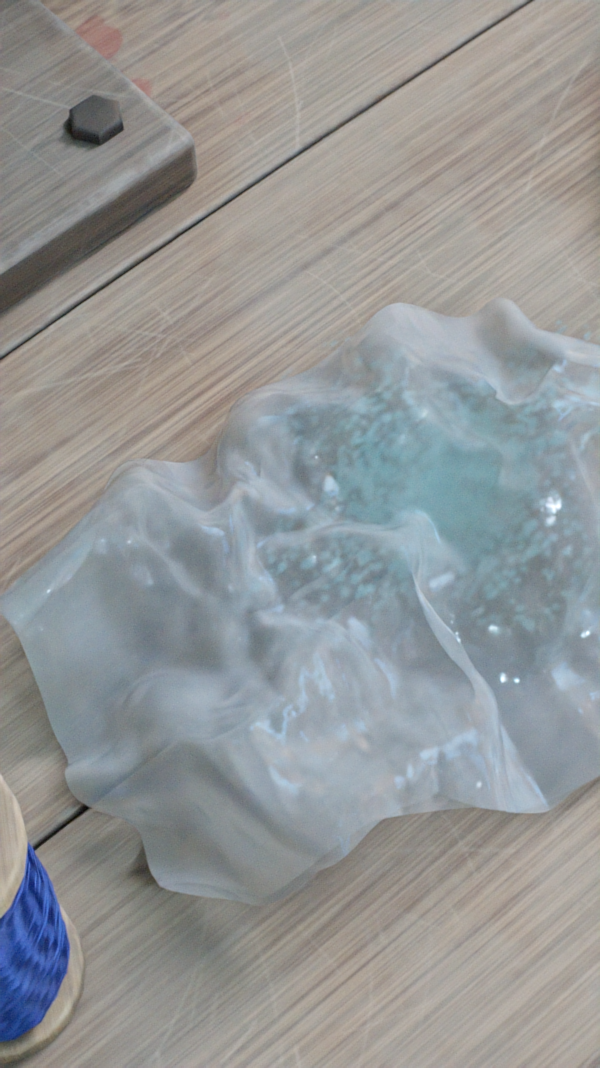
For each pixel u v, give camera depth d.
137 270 0.574
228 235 0.579
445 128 0.598
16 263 0.553
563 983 0.464
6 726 0.503
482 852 0.482
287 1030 0.461
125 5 0.629
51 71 0.586
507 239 0.575
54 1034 0.458
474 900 0.476
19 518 0.534
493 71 0.609
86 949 0.473
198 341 0.561
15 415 0.550
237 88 0.609
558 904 0.474
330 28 0.620
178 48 0.618
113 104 0.572
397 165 0.591
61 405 0.552
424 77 0.608
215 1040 0.461
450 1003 0.463
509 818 0.486
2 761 0.498
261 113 0.603
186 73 0.613
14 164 0.568
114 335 0.563
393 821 0.487
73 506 0.535
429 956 0.469
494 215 0.580
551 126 0.597
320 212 0.583
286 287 0.569
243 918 0.476
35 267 0.561
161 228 0.582
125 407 0.550
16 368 0.558
